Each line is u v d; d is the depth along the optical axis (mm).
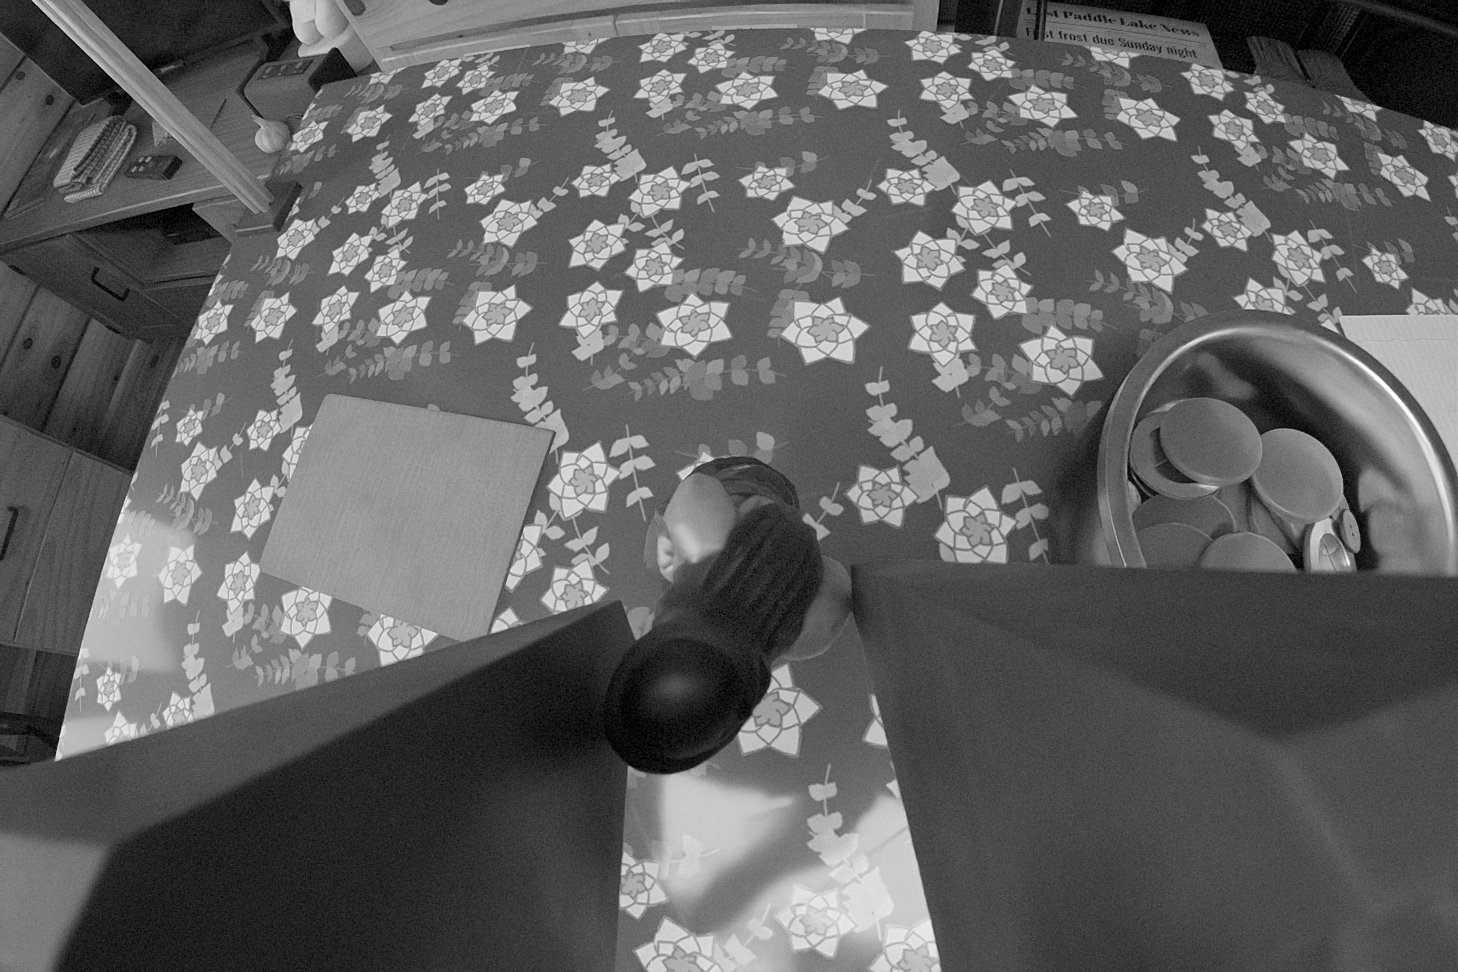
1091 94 431
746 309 430
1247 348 281
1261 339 271
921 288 410
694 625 84
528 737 60
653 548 178
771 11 638
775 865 332
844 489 383
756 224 448
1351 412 268
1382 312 338
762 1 643
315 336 507
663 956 328
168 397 532
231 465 488
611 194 483
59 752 451
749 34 513
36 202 1102
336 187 562
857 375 401
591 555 402
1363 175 367
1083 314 383
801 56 493
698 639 83
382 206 537
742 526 97
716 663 81
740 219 452
